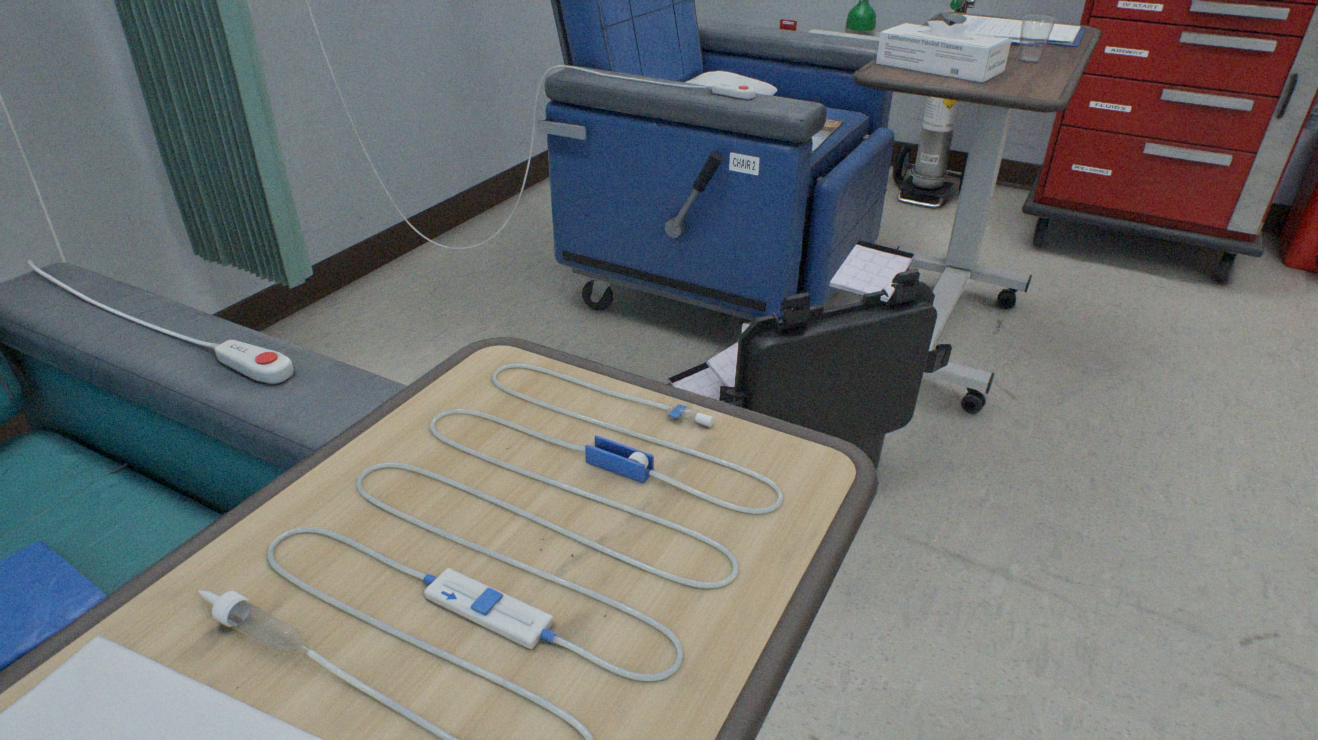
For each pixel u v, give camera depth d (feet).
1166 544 5.414
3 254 5.568
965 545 5.382
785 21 11.074
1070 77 5.457
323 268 7.967
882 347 5.043
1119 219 8.565
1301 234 8.644
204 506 3.255
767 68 7.964
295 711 1.540
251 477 3.025
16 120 5.428
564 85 6.485
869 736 4.250
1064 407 6.670
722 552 1.888
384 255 8.618
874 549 5.342
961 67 5.371
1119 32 7.779
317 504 2.001
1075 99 8.210
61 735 1.493
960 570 5.202
